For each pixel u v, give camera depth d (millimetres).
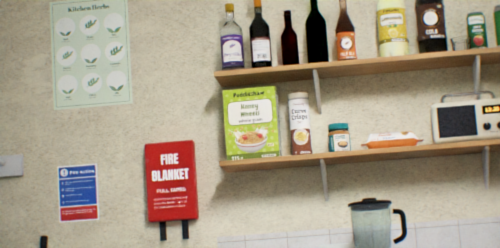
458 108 4079
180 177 4250
